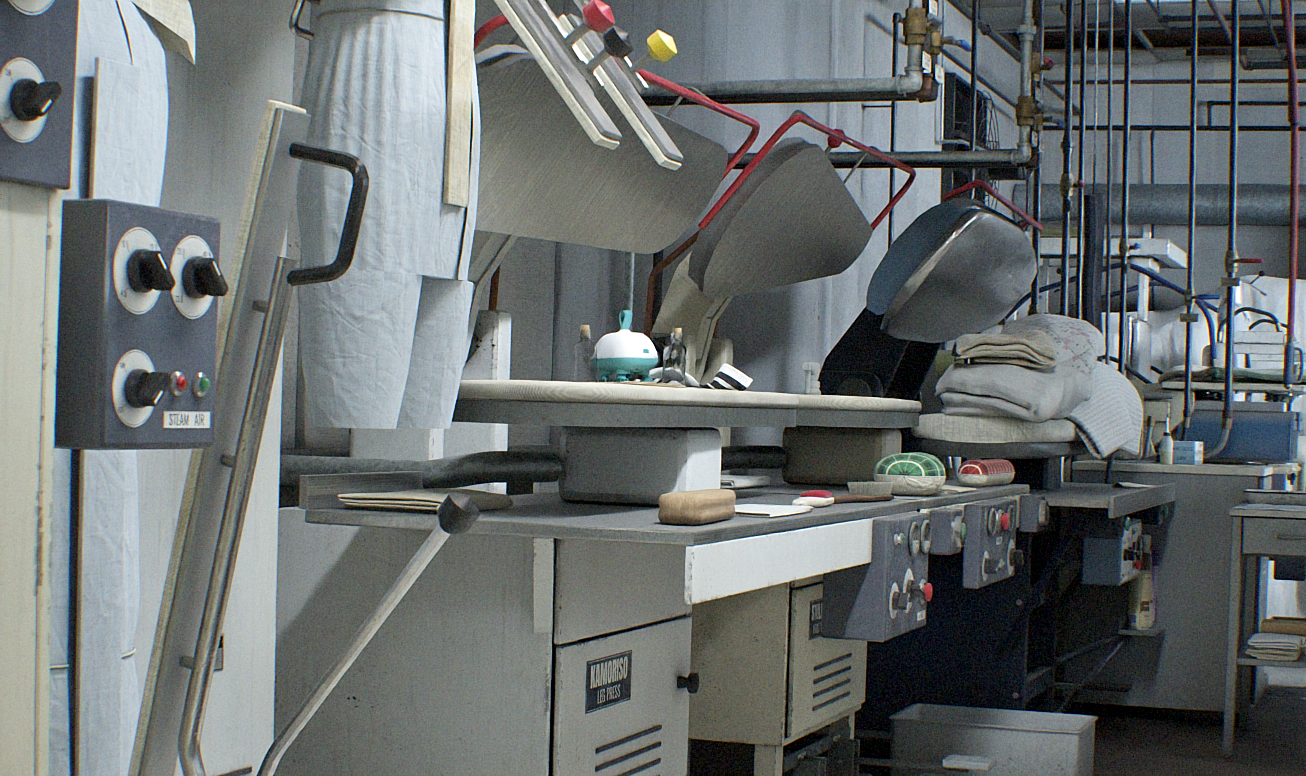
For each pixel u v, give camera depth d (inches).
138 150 81.61
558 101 129.51
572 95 94.77
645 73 137.74
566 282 204.99
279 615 134.84
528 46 95.49
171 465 104.24
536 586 122.40
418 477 132.80
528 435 197.55
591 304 211.10
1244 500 255.38
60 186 61.26
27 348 60.74
